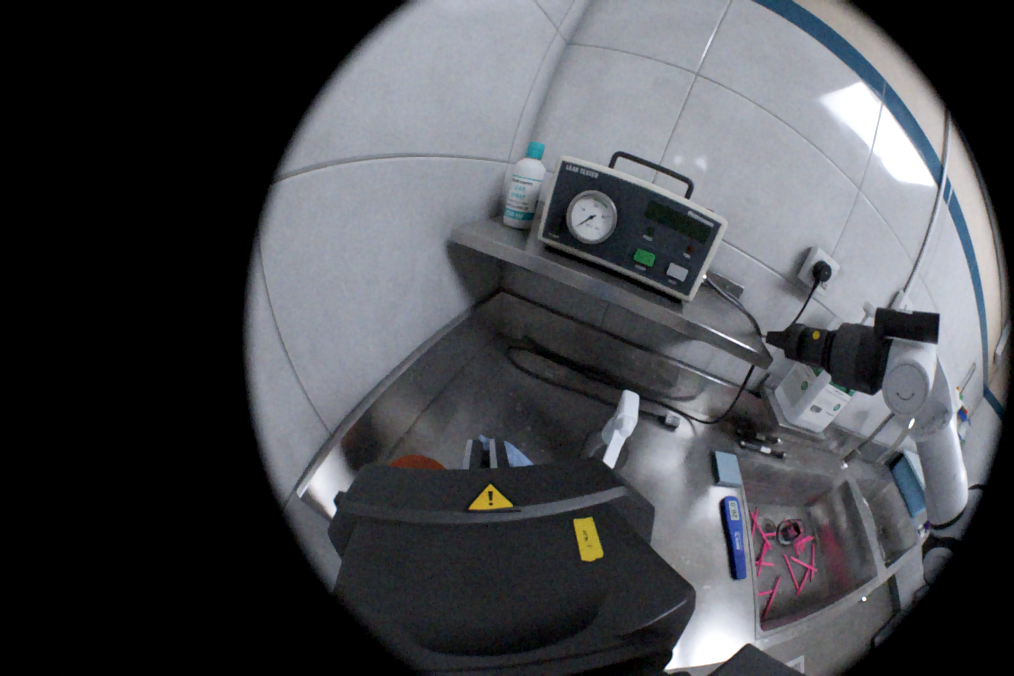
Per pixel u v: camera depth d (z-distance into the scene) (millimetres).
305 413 93
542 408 495
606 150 407
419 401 336
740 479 494
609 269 351
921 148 187
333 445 131
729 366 604
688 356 605
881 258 390
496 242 292
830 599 283
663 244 297
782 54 228
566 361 642
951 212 214
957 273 286
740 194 413
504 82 234
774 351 566
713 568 314
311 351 106
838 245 412
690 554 333
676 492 441
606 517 57
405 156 161
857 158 300
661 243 297
